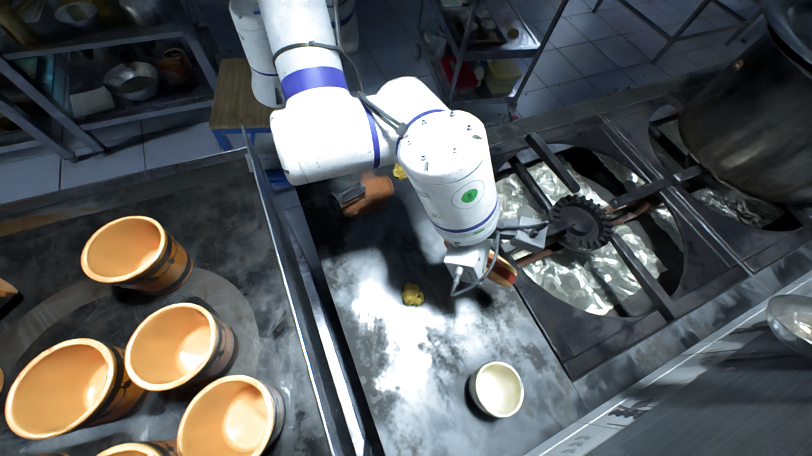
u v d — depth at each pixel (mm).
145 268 372
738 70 811
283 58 385
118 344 408
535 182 983
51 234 468
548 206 944
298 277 591
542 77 2080
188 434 310
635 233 1014
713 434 405
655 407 546
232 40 1945
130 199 539
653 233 1021
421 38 1841
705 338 769
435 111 389
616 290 904
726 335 723
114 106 1361
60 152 1358
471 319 670
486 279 717
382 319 652
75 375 361
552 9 2520
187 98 1430
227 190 533
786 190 802
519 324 676
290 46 377
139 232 424
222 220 506
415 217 777
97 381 382
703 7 1938
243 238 495
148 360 351
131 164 1454
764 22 2423
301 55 379
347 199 741
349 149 397
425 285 696
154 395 386
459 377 614
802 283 825
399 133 377
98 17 1110
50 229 471
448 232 422
